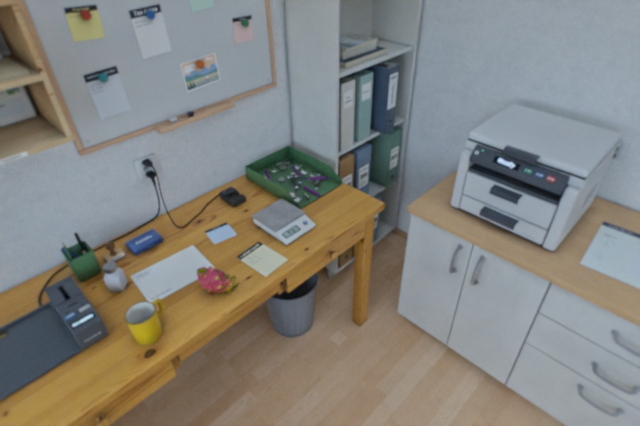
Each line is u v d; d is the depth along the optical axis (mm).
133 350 1166
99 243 1549
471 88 1899
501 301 1583
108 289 1351
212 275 1282
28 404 1047
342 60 1737
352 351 1996
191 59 1496
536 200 1390
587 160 1316
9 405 1046
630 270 1365
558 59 1599
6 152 1027
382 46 1959
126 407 1158
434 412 1753
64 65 1223
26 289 1359
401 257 2503
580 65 1556
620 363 1346
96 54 1271
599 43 1485
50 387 1082
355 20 1974
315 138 1910
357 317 2081
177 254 1472
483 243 1492
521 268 1454
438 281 1779
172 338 1195
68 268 1432
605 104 1554
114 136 1413
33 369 1111
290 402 1801
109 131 1394
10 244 1330
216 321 1243
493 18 1700
